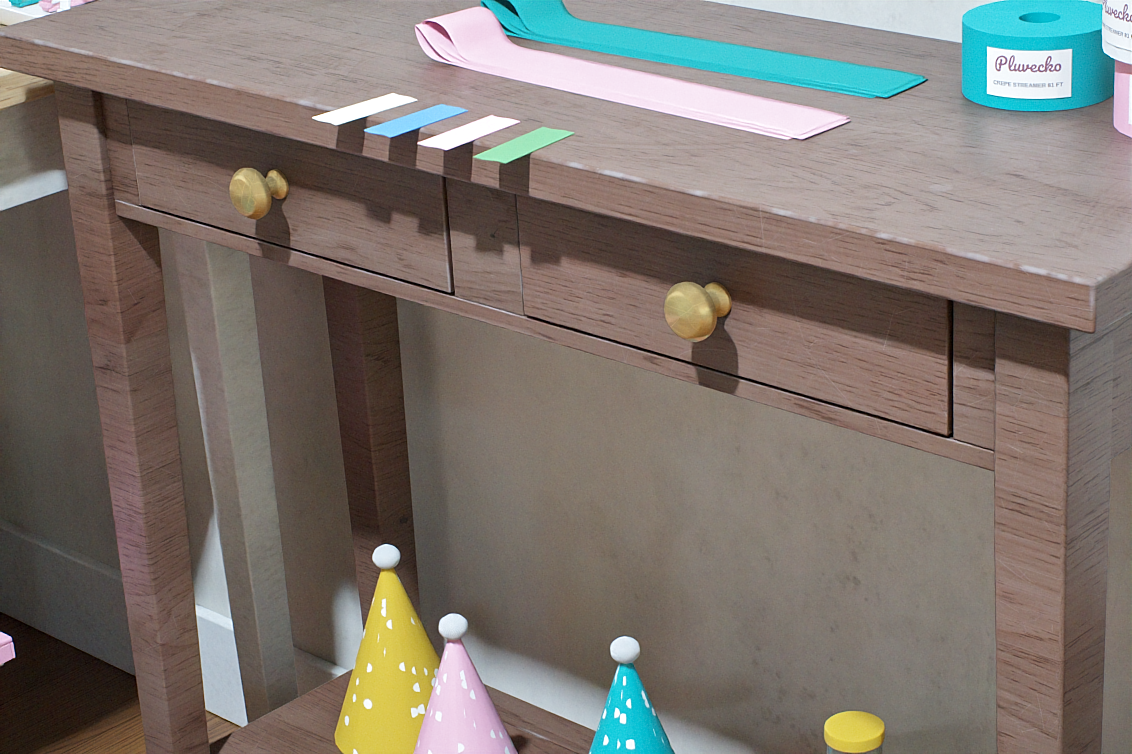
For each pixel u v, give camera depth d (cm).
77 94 179.8
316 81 162.8
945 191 135.5
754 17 171.0
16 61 179.2
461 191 156.2
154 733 200.3
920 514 180.2
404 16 176.8
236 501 215.2
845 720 175.4
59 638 266.6
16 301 254.0
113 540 255.7
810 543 188.6
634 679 184.0
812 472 186.1
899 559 182.9
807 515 187.9
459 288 159.3
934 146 142.8
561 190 145.3
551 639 213.0
